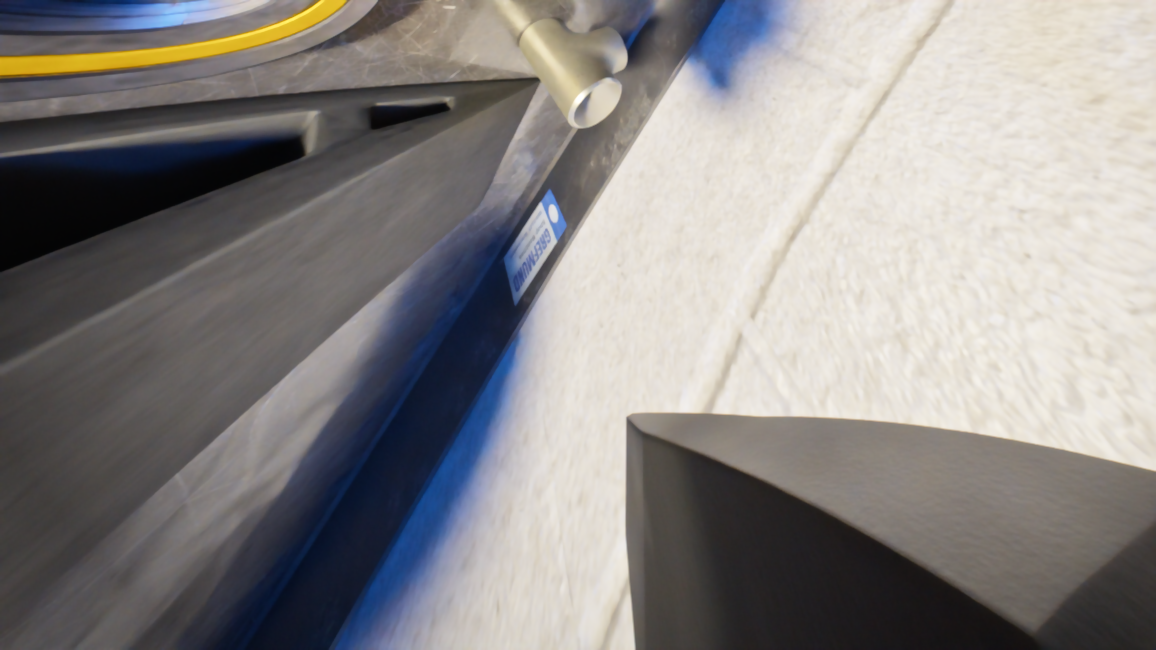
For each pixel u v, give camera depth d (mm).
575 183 318
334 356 262
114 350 111
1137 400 153
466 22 203
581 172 318
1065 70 182
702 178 263
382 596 305
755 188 239
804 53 255
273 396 244
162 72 123
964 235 181
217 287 123
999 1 203
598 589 228
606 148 311
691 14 309
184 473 231
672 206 269
